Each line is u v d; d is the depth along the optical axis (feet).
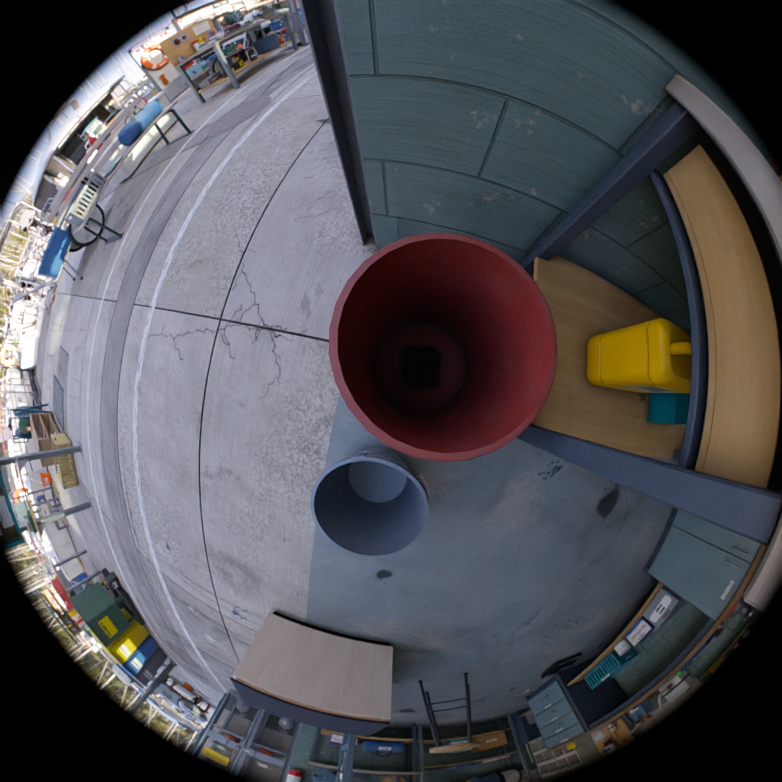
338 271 2.821
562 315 1.803
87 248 2.947
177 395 2.761
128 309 2.819
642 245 1.177
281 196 2.875
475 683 2.496
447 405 2.546
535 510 2.708
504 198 1.469
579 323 1.802
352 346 1.360
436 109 0.828
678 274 1.144
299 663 1.653
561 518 2.700
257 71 3.245
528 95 0.549
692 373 0.469
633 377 1.208
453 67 0.506
